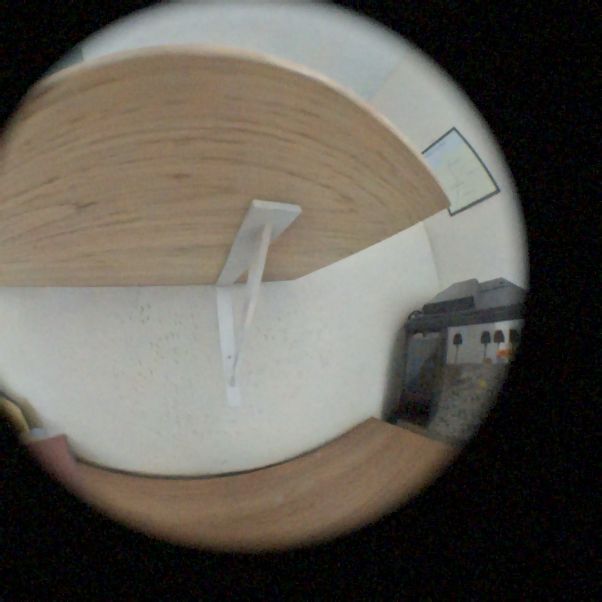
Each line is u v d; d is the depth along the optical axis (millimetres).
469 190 260
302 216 82
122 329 210
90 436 124
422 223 599
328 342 283
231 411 217
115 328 207
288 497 95
